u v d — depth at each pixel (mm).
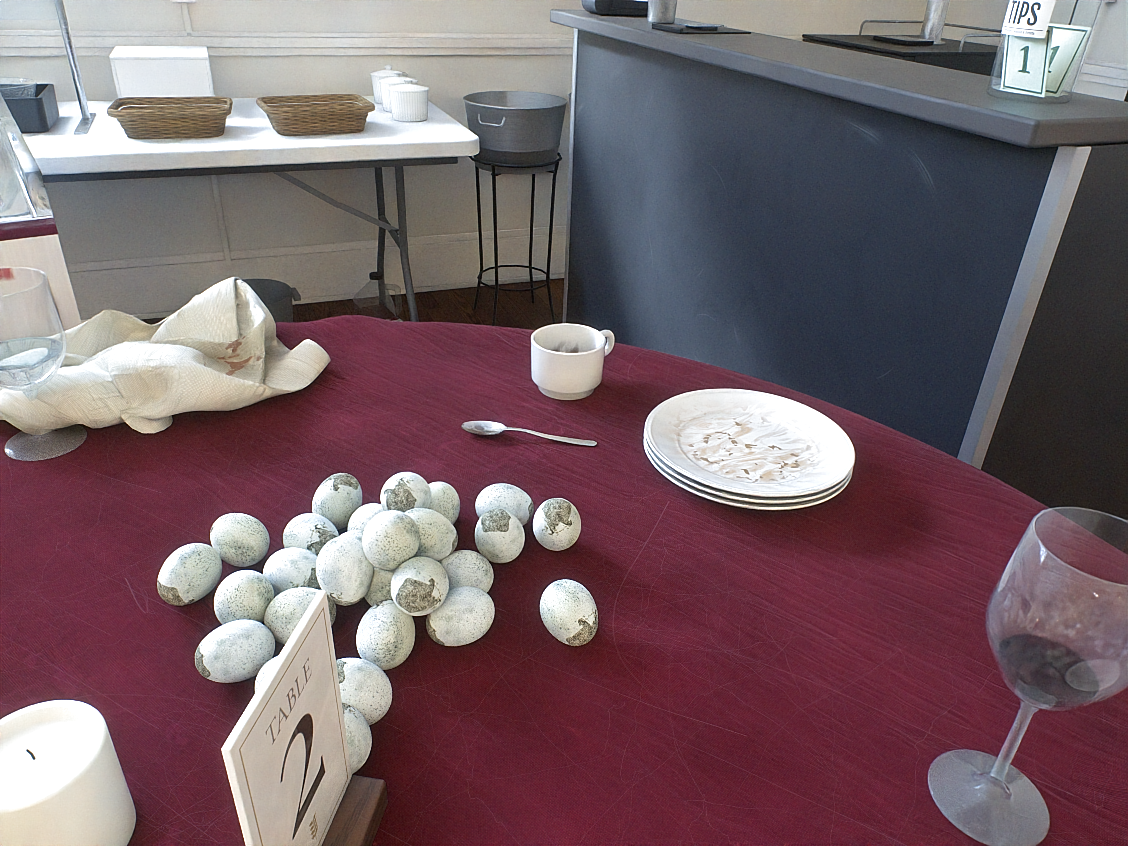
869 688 593
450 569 635
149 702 557
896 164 1173
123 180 2730
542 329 969
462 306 3168
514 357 1039
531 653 609
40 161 1927
